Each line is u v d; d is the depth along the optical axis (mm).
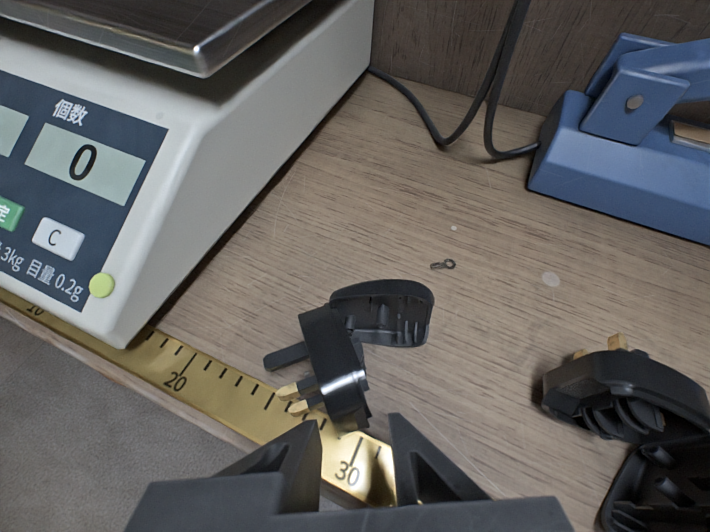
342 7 243
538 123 312
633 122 209
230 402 171
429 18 295
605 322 204
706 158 215
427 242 232
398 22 307
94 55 192
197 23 148
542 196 260
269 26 170
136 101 169
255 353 186
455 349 191
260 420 167
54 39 200
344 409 128
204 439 874
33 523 771
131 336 170
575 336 198
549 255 230
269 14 167
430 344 193
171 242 172
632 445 168
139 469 834
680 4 228
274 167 236
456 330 198
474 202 254
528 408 175
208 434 881
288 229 234
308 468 99
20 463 833
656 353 194
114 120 168
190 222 179
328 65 253
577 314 206
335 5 240
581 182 237
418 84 341
